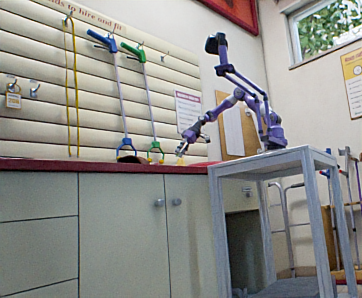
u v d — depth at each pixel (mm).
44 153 1478
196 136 1571
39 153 1463
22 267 944
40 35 1572
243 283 2007
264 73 3178
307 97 2925
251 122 2804
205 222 1512
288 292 1328
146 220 1272
